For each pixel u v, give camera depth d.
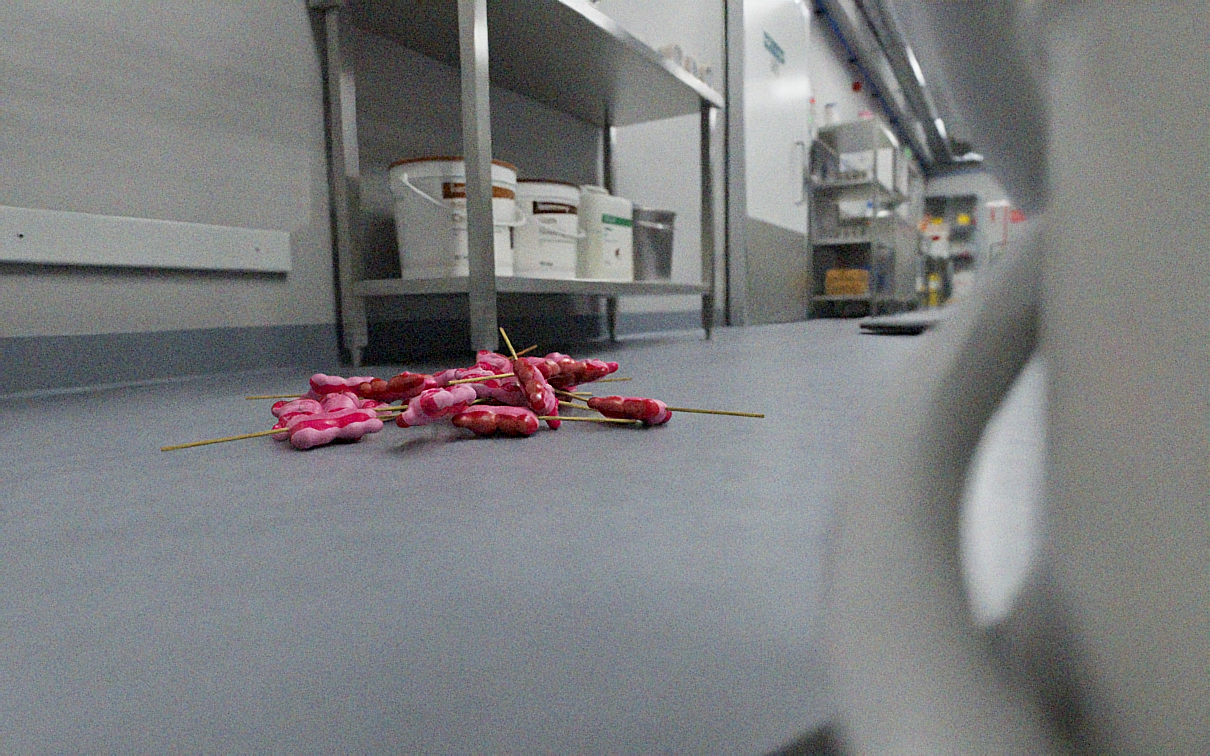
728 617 0.276
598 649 0.253
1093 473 0.102
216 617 0.286
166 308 1.294
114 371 1.218
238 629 0.275
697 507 0.427
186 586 0.320
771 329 3.331
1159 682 0.087
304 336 1.545
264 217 1.459
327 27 1.531
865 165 7.245
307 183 1.545
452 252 1.476
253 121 1.431
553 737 0.201
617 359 1.642
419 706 0.219
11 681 0.239
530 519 0.410
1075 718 0.103
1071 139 0.111
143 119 1.251
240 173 1.411
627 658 0.246
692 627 0.268
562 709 0.215
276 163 1.479
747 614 0.278
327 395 0.713
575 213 1.825
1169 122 0.084
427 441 0.662
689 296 3.403
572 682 0.231
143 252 1.231
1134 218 0.091
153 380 1.274
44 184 1.126
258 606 0.296
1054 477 0.119
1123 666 0.094
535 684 0.230
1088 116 0.104
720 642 0.256
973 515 0.400
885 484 0.126
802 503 0.431
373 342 1.714
